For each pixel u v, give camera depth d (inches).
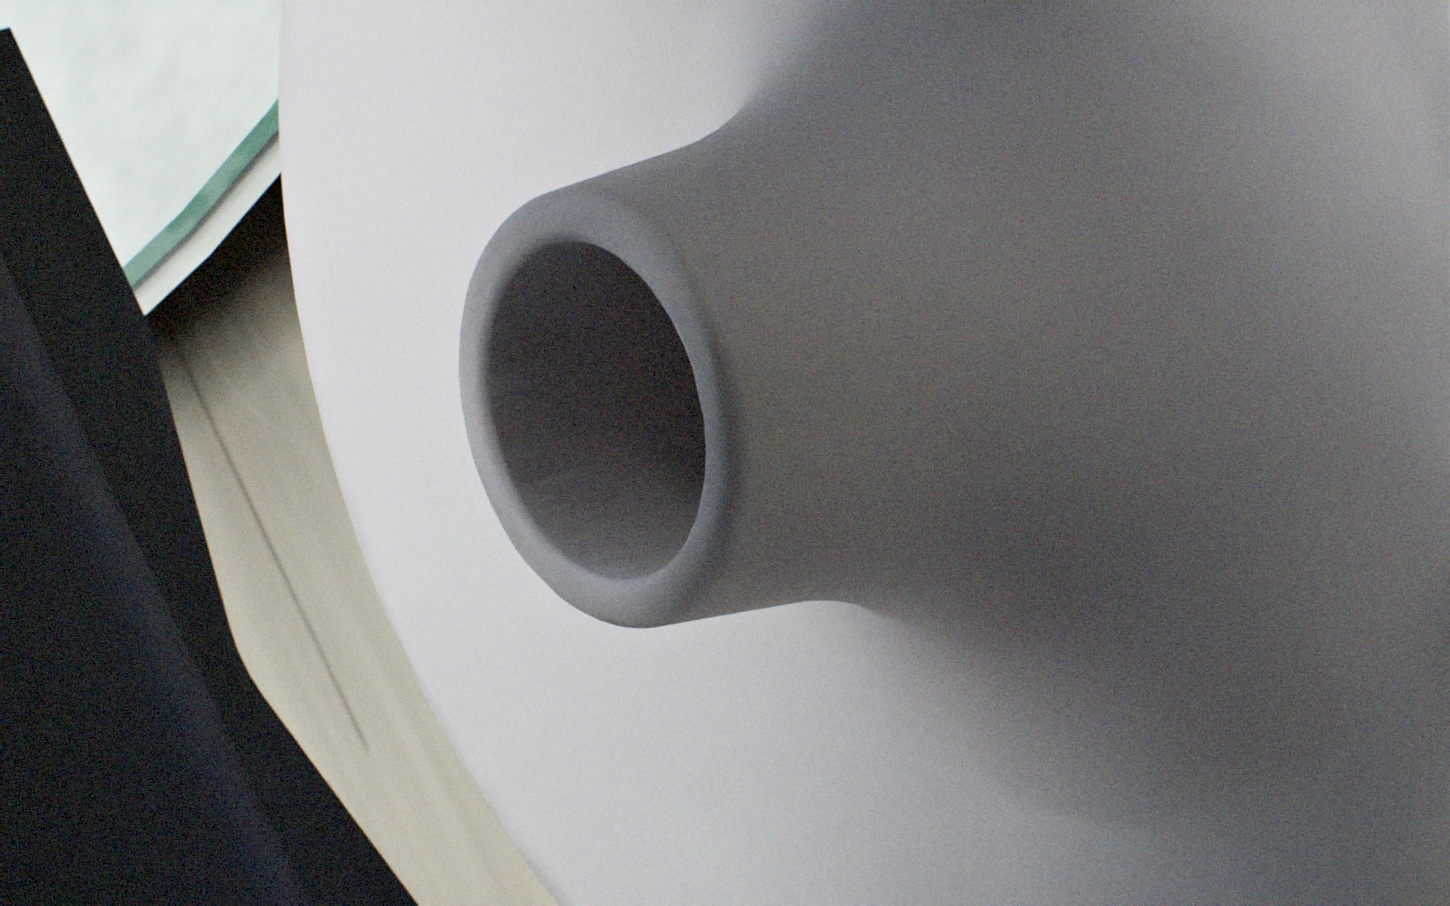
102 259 3.30
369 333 6.34
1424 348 4.66
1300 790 4.99
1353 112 4.66
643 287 5.00
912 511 4.72
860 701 5.65
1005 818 5.46
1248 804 5.08
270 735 3.26
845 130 4.78
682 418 5.09
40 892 2.94
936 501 4.73
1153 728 5.11
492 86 5.98
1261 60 4.72
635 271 4.57
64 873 2.97
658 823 6.02
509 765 6.28
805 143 4.76
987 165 4.74
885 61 4.89
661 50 5.69
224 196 14.44
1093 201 4.73
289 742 3.27
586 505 4.91
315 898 3.23
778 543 4.60
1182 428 4.77
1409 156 4.63
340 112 6.27
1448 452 4.68
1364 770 4.88
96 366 3.25
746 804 5.87
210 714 3.17
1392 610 4.80
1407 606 4.78
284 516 14.68
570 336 4.94
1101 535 4.85
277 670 14.45
